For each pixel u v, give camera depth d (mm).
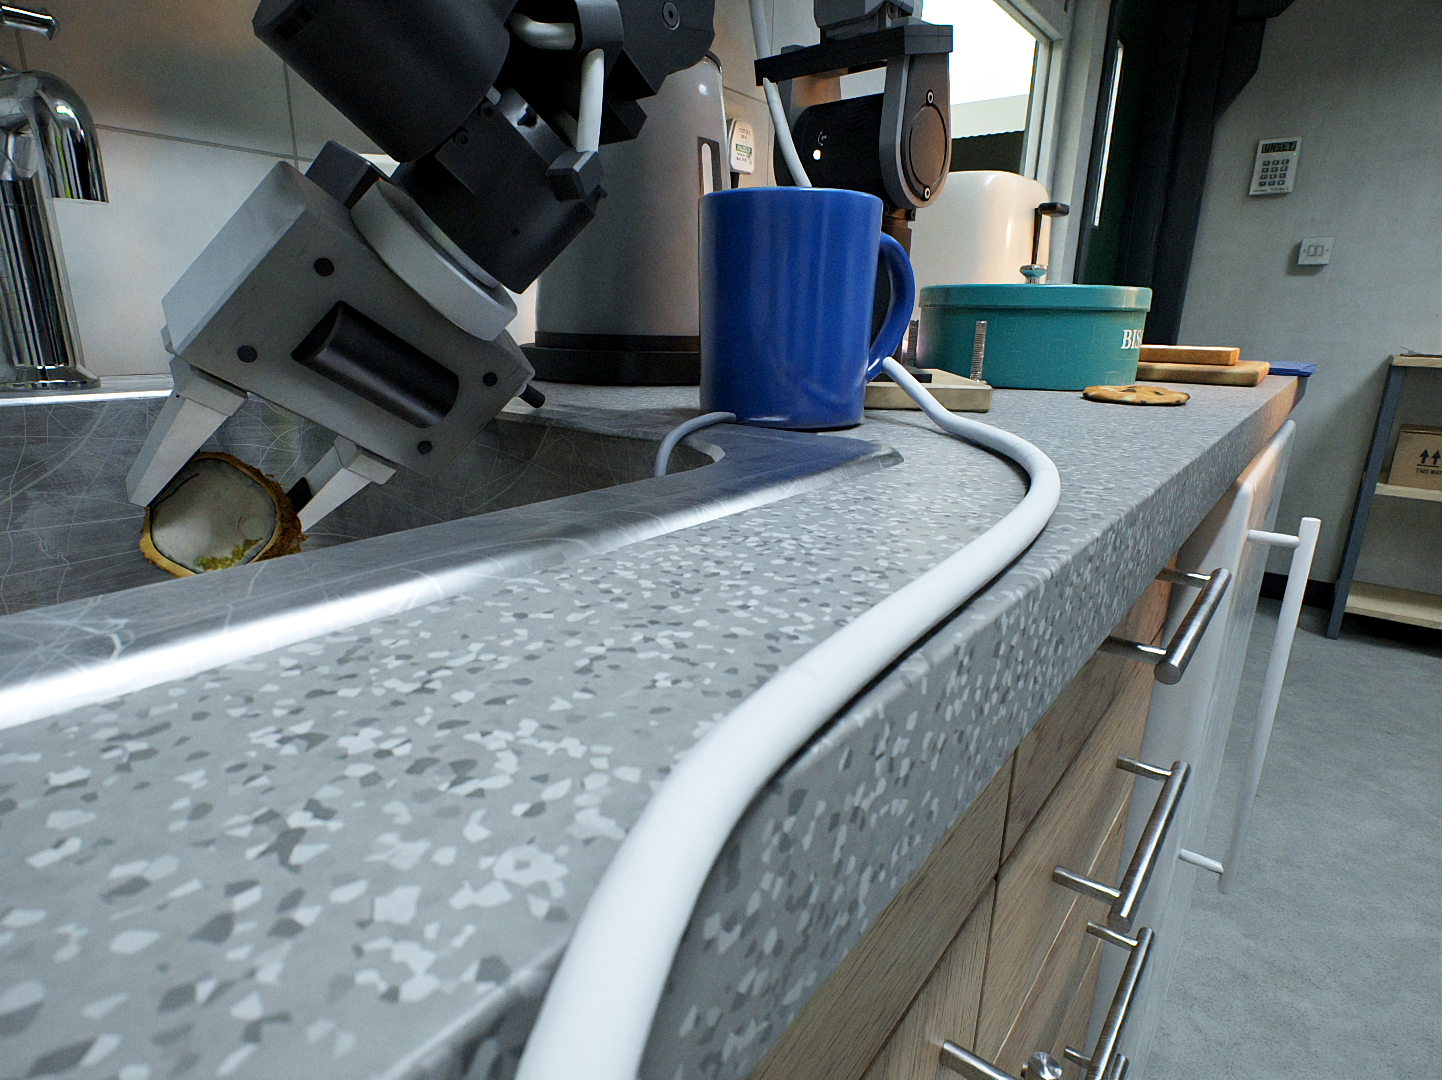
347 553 152
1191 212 2791
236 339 274
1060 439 336
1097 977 740
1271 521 945
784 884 90
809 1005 206
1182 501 294
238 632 112
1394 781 1756
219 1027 55
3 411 374
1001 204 787
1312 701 2124
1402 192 2488
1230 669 827
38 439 385
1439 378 2525
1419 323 2527
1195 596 632
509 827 76
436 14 239
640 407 416
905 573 155
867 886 111
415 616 128
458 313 292
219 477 323
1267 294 2748
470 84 252
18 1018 55
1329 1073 1065
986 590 146
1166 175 2765
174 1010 56
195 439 301
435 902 66
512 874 70
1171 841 684
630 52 287
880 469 260
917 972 278
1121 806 648
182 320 271
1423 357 2320
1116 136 2583
